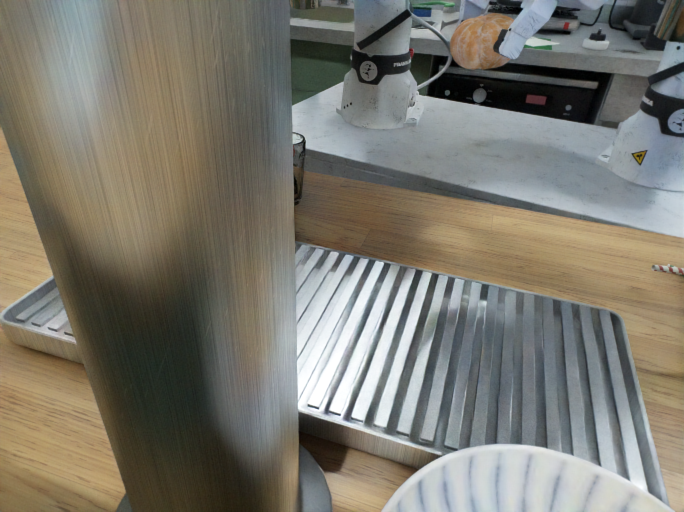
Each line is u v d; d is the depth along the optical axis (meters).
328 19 1.941
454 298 0.393
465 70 1.515
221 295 0.138
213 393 0.156
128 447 0.173
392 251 0.492
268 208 0.137
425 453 0.281
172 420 0.159
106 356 0.147
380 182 0.872
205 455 0.171
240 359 0.155
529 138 0.997
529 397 0.312
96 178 0.112
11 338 0.359
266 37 0.115
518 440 0.310
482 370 0.330
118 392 0.155
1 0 0.094
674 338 0.402
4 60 0.102
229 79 0.110
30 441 0.301
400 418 0.295
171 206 0.118
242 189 0.126
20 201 0.544
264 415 0.177
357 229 0.525
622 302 0.439
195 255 0.127
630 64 1.322
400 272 0.435
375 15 0.905
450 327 0.364
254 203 0.131
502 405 0.306
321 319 0.397
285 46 0.126
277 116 0.128
